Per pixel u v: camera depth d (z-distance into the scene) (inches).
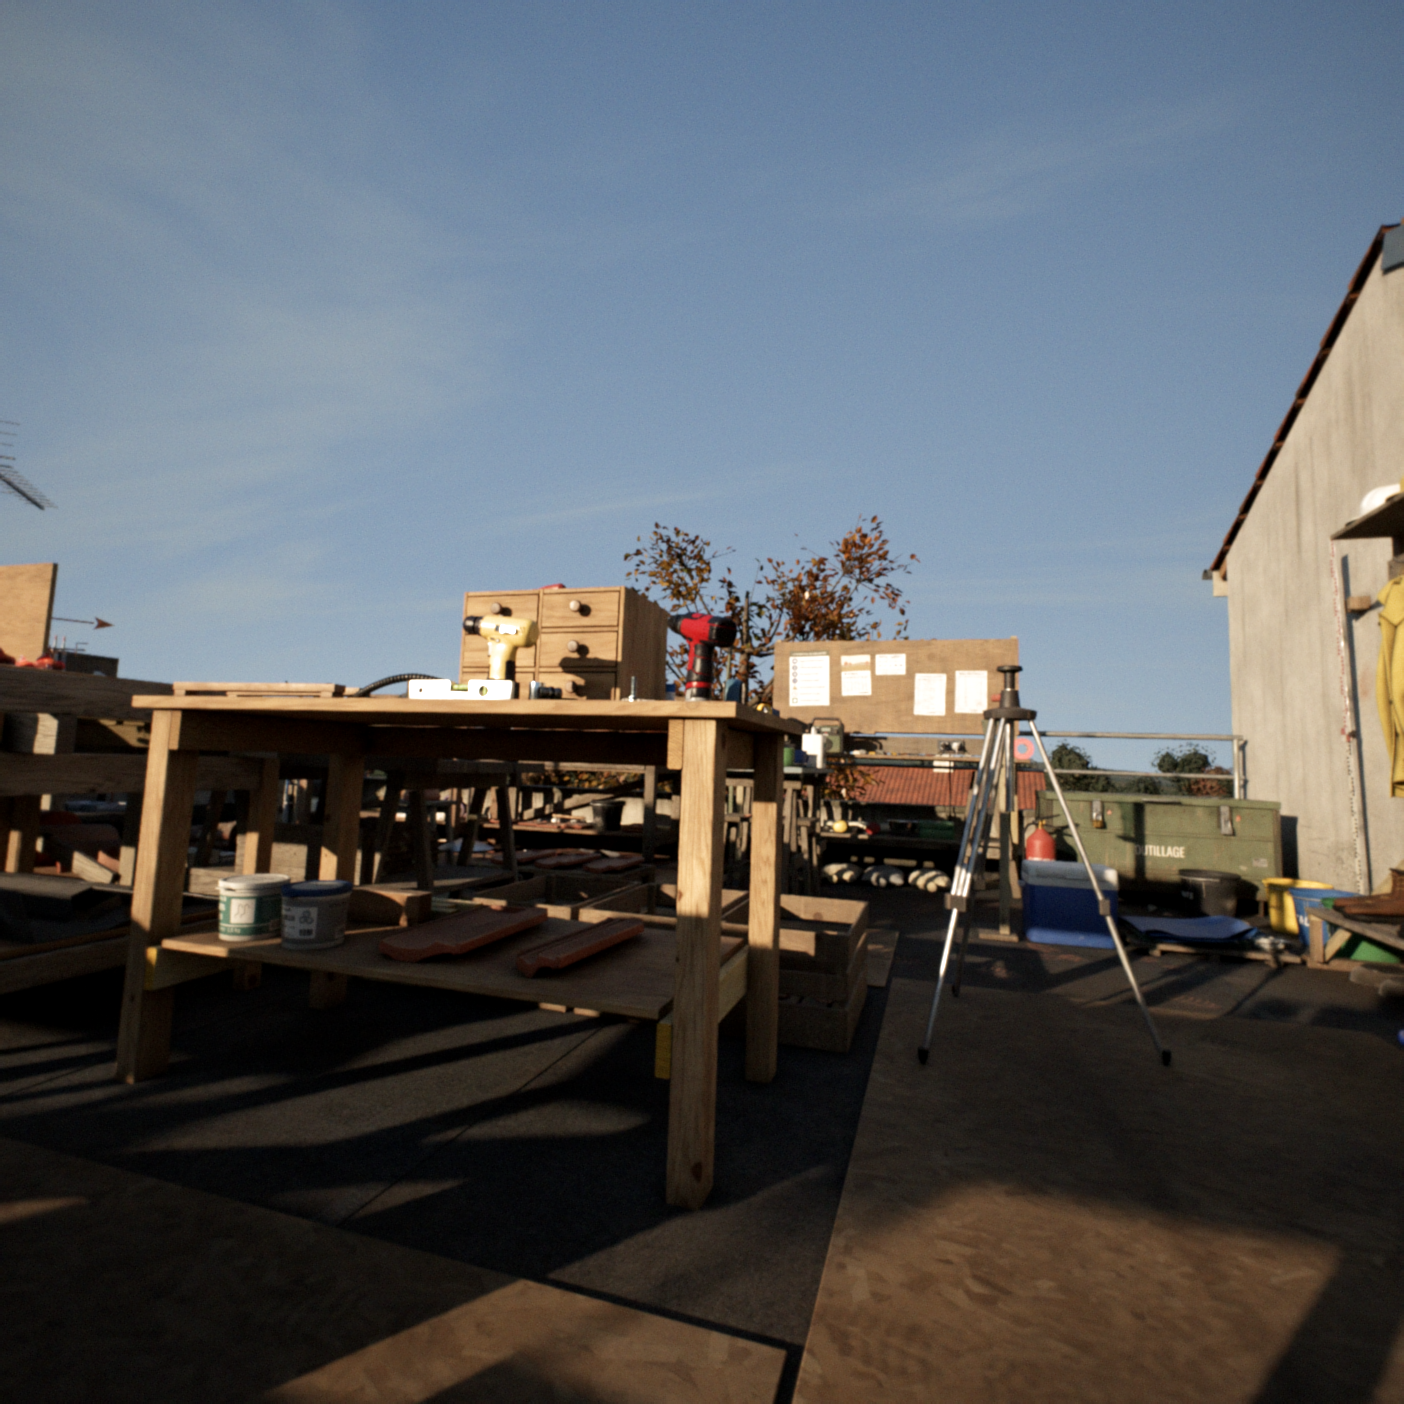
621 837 242.02
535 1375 35.33
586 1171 53.66
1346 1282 44.06
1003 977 109.12
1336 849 158.12
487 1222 47.38
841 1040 77.87
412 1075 68.64
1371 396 146.09
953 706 212.57
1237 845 169.25
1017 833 204.68
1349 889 153.01
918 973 109.56
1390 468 139.76
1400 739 114.15
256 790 93.22
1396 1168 57.46
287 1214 47.48
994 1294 41.96
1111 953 126.56
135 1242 43.71
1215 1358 37.89
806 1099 66.60
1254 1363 37.65
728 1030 81.45
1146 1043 82.83
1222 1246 47.06
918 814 215.78
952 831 191.26
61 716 67.25
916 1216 49.06
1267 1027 89.78
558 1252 44.75
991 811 91.22
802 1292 42.10
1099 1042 82.61
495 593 73.86
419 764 93.56
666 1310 40.33
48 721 67.30
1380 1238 48.49
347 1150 55.35
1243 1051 81.45
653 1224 47.79
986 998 97.31
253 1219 46.24
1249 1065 77.46
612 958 65.15
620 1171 53.83
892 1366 36.63
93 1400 33.13
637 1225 47.63
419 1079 67.86
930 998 96.43
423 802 95.97
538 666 71.59
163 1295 39.59
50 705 66.69
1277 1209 51.38
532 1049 75.79
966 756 198.18
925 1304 40.98
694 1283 42.51
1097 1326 39.80
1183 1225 49.09
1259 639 197.04
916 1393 35.09
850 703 221.27
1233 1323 40.35
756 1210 49.70
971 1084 70.21
